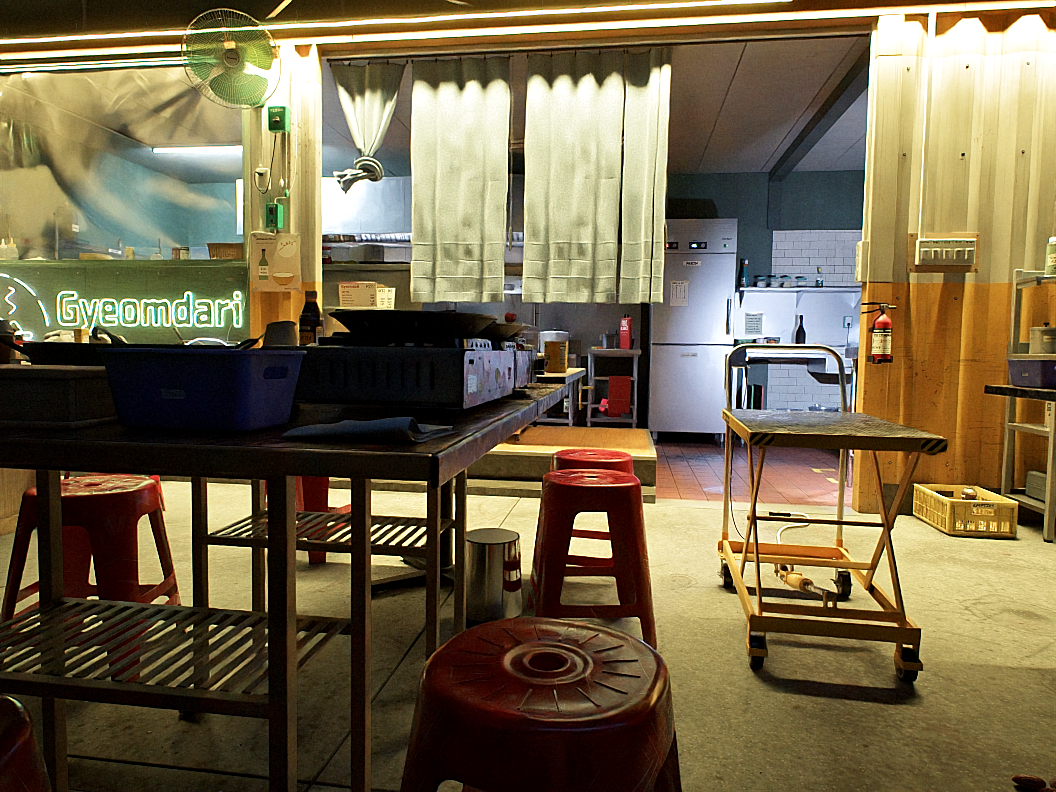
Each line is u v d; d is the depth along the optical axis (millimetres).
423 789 730
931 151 3530
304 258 4026
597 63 3827
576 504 1897
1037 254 3486
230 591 2324
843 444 1697
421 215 4009
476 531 2128
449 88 3940
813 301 6508
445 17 3746
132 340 4196
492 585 2003
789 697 1666
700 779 1340
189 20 4016
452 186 3983
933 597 2373
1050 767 1398
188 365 694
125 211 6455
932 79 3511
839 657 1891
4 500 2979
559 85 3845
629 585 2216
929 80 3449
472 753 699
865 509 3619
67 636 1015
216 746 1425
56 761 1169
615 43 3775
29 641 991
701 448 5981
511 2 3739
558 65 3840
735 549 2506
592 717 697
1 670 908
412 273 4058
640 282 3865
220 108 4997
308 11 3913
